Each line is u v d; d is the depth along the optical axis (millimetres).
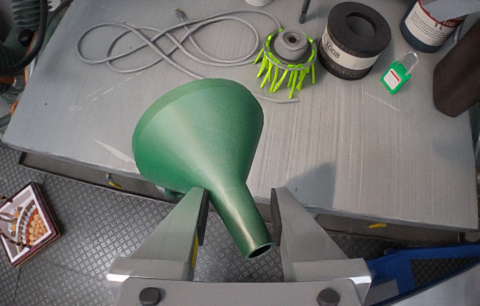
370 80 446
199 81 152
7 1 938
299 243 110
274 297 73
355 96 436
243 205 142
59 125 424
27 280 1146
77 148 410
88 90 445
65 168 1062
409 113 426
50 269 1170
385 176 391
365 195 382
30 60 420
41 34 428
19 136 418
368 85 443
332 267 93
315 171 395
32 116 431
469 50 340
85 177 1049
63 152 408
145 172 168
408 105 431
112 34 485
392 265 969
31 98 443
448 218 366
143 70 455
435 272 1143
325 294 71
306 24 486
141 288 76
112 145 411
